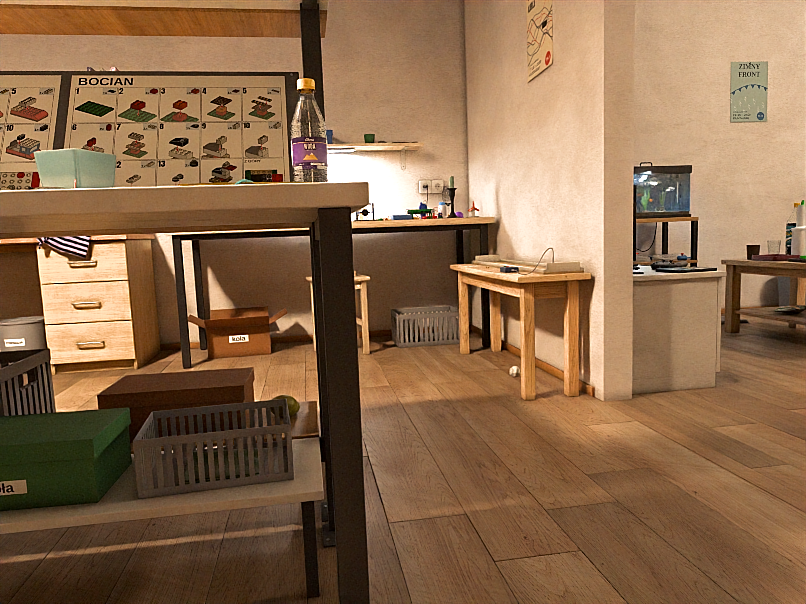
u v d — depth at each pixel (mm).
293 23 1348
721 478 1580
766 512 1386
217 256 3810
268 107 1222
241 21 1323
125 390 1396
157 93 1201
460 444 1910
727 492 1497
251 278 3859
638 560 1208
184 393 1387
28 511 1046
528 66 2871
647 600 1078
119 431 1184
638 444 1851
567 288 2352
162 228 1357
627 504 1453
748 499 1455
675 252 4317
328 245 726
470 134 3902
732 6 4180
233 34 1404
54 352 3164
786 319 3235
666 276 2359
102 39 3567
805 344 3228
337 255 729
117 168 1128
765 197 4383
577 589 1119
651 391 2416
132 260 3278
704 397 2319
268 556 1279
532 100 2847
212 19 1304
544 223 2789
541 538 1308
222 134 1184
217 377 1493
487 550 1271
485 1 3449
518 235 3136
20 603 1144
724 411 2138
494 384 2643
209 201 670
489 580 1159
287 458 1242
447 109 3941
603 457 1755
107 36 3570
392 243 3981
